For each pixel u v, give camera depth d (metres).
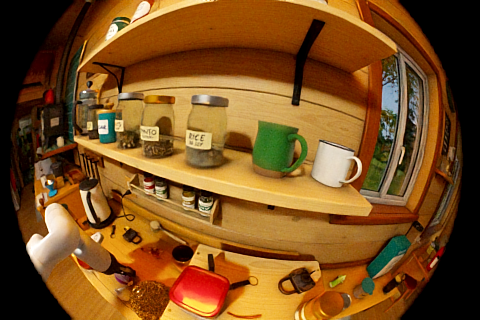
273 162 0.230
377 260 0.334
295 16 0.135
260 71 0.327
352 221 0.347
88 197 0.337
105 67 0.324
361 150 0.305
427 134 0.217
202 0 0.122
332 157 0.223
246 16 0.165
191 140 0.223
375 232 0.373
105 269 0.161
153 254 0.412
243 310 0.173
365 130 0.287
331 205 0.182
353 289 0.299
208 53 0.335
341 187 0.237
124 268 0.226
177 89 0.387
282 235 0.463
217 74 0.351
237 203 0.458
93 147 0.281
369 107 0.262
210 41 0.281
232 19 0.179
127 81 0.414
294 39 0.213
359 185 0.331
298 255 0.457
